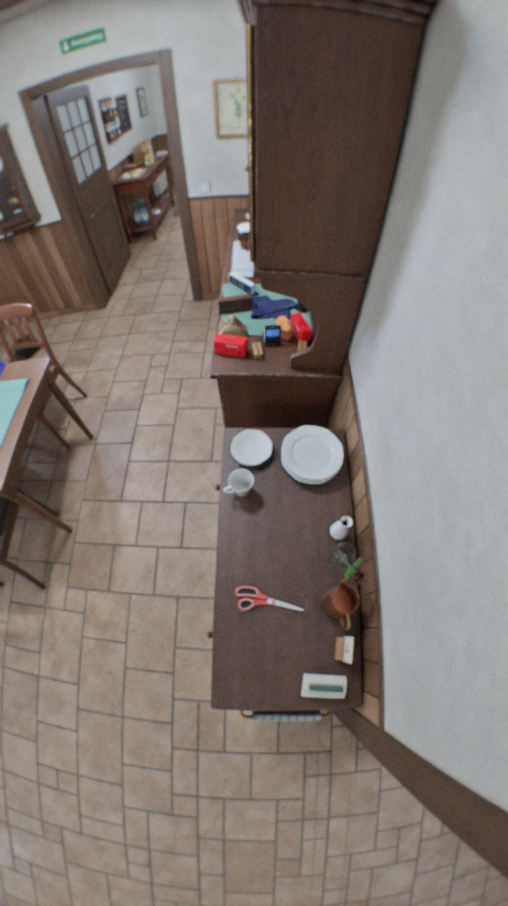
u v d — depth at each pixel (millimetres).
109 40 734
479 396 425
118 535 1907
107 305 2800
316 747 1439
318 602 979
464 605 453
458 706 419
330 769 1386
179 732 1473
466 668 421
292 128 480
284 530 1071
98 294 2616
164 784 1346
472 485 453
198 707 1532
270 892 1046
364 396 999
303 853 1167
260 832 1234
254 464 1134
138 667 1609
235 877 1097
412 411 664
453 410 502
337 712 1116
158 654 1641
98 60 838
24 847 1052
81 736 1431
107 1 514
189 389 2335
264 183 615
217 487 1168
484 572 411
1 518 1455
